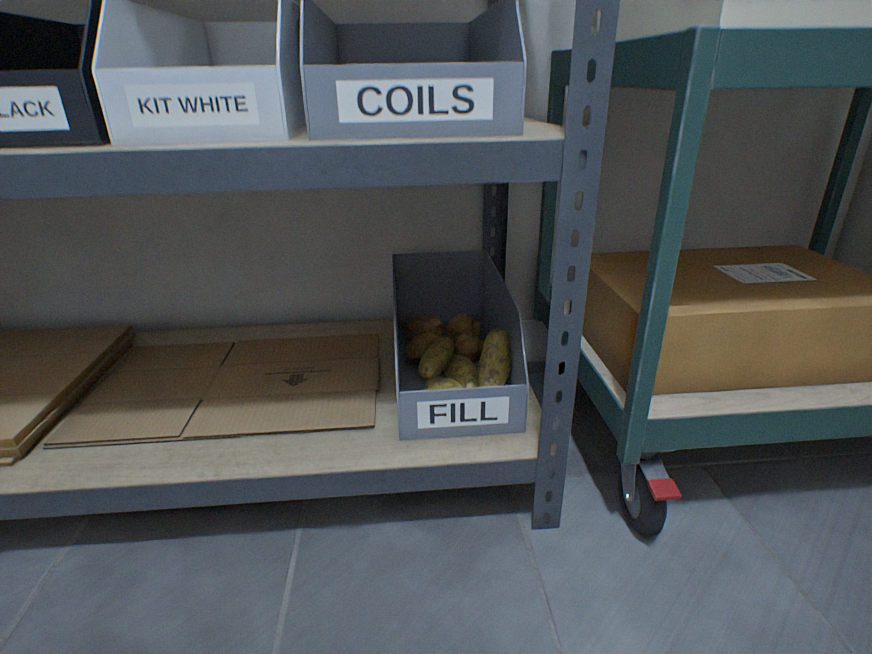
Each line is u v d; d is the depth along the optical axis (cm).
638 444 62.1
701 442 62.9
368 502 75.5
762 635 56.6
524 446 67.4
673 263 52.4
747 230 103.7
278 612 60.0
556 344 58.2
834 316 67.4
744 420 62.0
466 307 98.4
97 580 64.1
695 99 45.8
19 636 57.7
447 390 66.1
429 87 48.8
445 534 70.0
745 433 62.9
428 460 65.2
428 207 96.4
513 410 68.2
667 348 67.3
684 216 50.4
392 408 75.6
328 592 62.3
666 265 52.4
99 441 68.8
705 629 57.3
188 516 73.5
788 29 44.1
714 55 44.4
